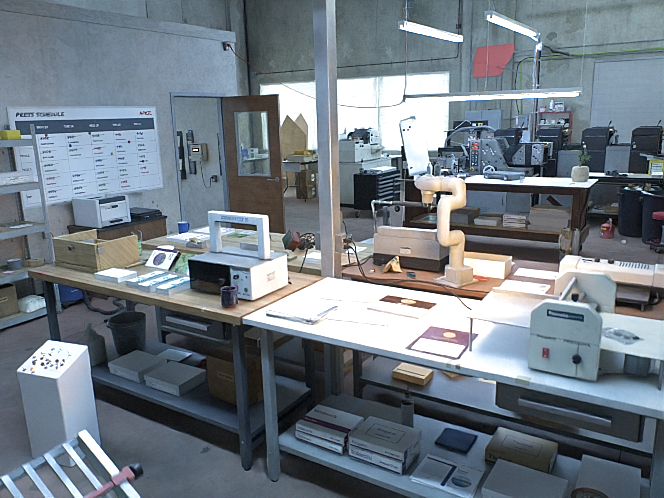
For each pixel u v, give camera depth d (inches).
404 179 300.39
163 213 276.42
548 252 284.69
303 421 111.67
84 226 227.63
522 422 117.13
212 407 125.67
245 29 582.58
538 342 77.49
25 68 212.10
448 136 412.63
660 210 285.32
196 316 113.15
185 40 277.14
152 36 260.09
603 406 73.26
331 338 93.17
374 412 118.87
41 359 118.91
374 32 510.30
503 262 122.05
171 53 270.55
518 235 274.19
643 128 339.85
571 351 75.30
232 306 108.80
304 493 107.93
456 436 111.19
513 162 324.96
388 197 395.48
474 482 97.22
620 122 420.39
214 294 117.75
